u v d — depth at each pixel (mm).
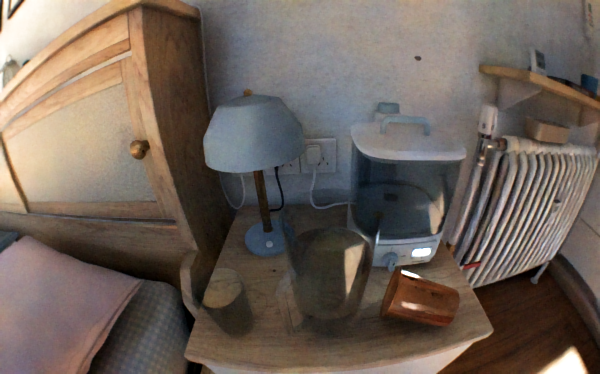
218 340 270
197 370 388
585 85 302
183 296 358
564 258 658
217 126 303
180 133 363
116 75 271
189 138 396
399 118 336
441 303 243
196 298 371
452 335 244
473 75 428
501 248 528
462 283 323
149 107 280
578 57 328
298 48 422
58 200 397
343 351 255
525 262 583
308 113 489
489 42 381
